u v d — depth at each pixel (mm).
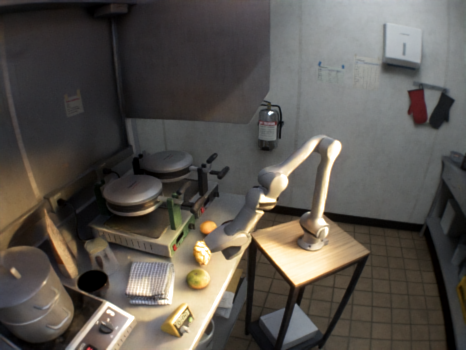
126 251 1180
